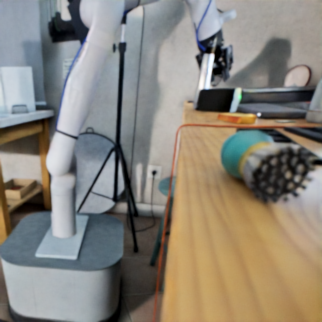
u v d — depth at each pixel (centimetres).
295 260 12.4
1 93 163.8
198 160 29.5
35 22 152.2
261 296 10.3
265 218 16.3
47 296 96.9
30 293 97.7
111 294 97.4
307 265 12.0
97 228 114.0
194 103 90.6
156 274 135.1
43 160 195.9
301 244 13.6
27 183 207.1
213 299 10.3
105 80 166.4
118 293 103.3
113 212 204.6
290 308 9.7
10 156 214.0
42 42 168.7
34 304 100.0
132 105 167.6
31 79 162.4
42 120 182.5
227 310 9.8
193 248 13.5
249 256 12.8
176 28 143.5
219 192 20.5
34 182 200.9
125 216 197.5
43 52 171.1
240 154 20.7
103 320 100.4
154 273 135.8
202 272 11.8
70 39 162.2
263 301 10.1
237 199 19.1
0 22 158.5
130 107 168.5
